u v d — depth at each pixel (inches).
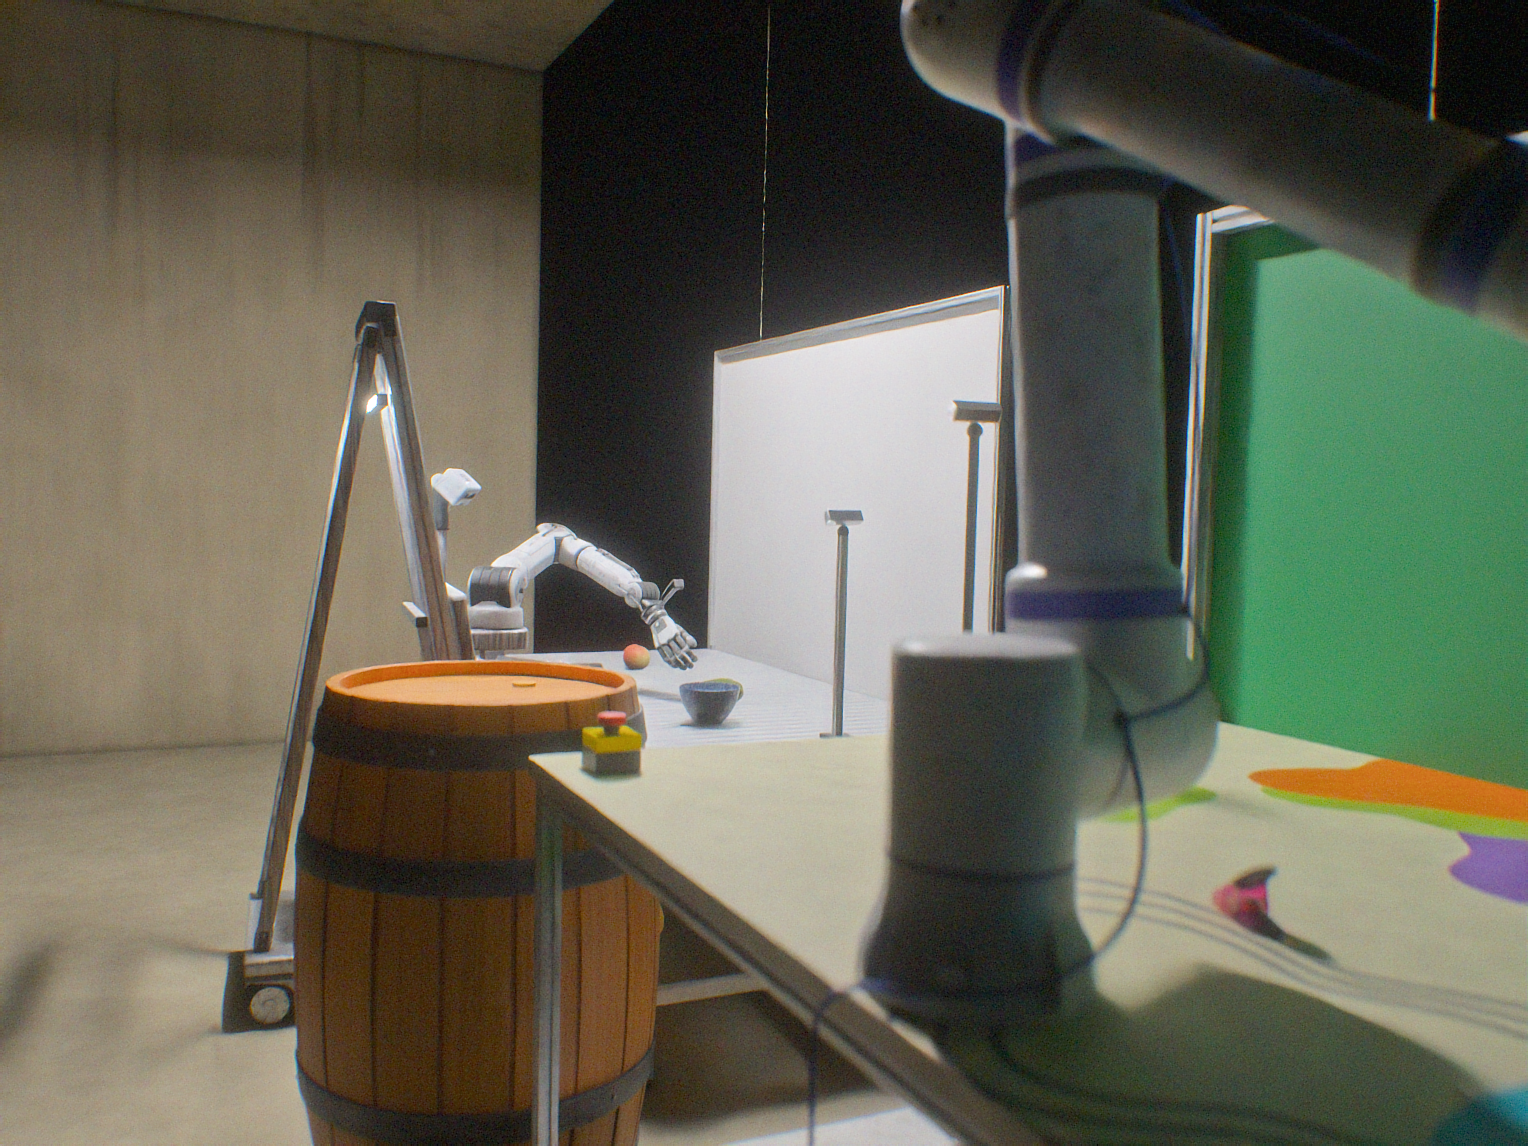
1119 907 50.34
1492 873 56.25
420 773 80.17
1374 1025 39.23
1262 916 48.70
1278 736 89.31
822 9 157.49
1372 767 79.20
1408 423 80.44
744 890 51.33
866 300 148.15
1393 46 85.41
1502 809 68.61
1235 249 93.46
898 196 141.82
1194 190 101.86
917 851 39.80
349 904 80.98
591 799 65.88
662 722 123.39
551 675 100.67
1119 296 43.93
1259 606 91.52
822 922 47.70
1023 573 45.47
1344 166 32.31
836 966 43.23
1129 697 42.75
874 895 51.12
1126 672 43.34
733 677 155.26
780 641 163.98
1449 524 77.87
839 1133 84.88
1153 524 44.46
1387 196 31.58
